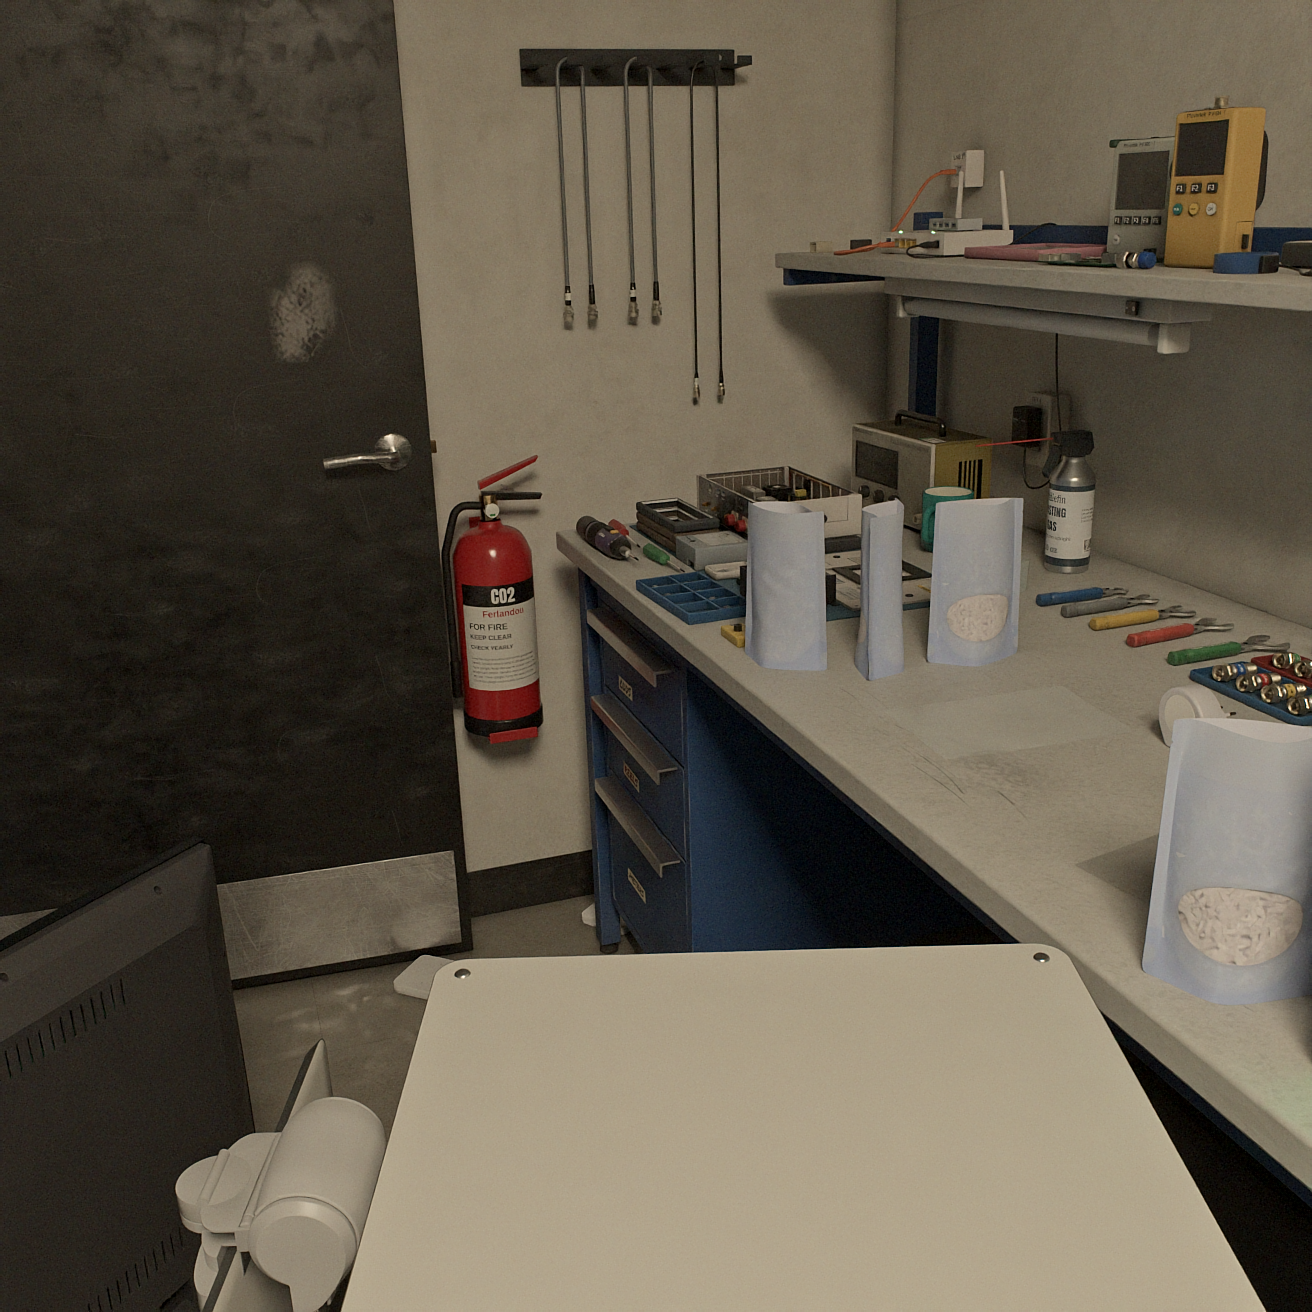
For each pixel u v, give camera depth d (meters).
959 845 1.191
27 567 2.194
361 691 2.406
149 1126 1.518
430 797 2.503
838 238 2.592
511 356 2.451
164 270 2.113
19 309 2.076
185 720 2.339
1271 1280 1.784
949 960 0.946
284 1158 0.744
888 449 2.315
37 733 2.279
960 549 1.605
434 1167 0.758
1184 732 0.934
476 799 2.691
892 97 2.544
